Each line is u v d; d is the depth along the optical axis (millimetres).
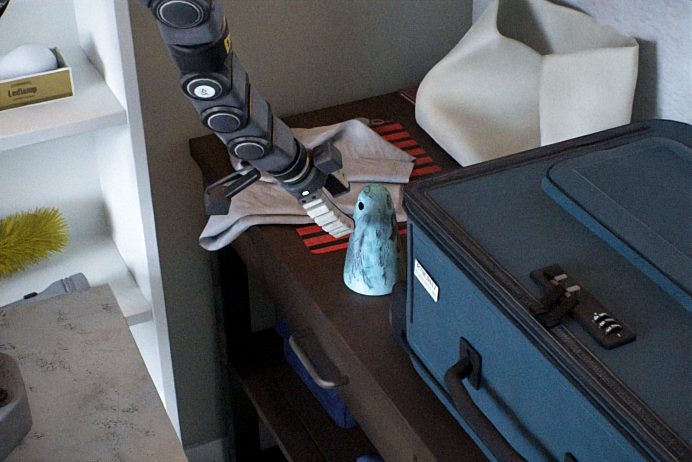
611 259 1042
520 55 1604
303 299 1384
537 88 1622
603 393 891
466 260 1044
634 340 942
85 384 1252
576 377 913
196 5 944
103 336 1321
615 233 1053
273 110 1789
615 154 1164
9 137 1367
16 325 1341
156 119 1708
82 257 1685
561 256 1046
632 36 1502
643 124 1253
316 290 1372
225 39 1013
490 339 1039
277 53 1743
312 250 1439
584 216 1092
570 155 1199
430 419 1183
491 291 1008
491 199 1129
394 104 1770
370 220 1321
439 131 1613
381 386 1227
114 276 1644
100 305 1371
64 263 1673
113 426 1196
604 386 898
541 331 956
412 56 1852
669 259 1010
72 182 1677
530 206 1118
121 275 1646
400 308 1226
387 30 1808
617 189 1107
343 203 1502
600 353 931
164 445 1172
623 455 881
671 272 998
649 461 842
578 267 1032
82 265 1668
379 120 1727
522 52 1600
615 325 942
